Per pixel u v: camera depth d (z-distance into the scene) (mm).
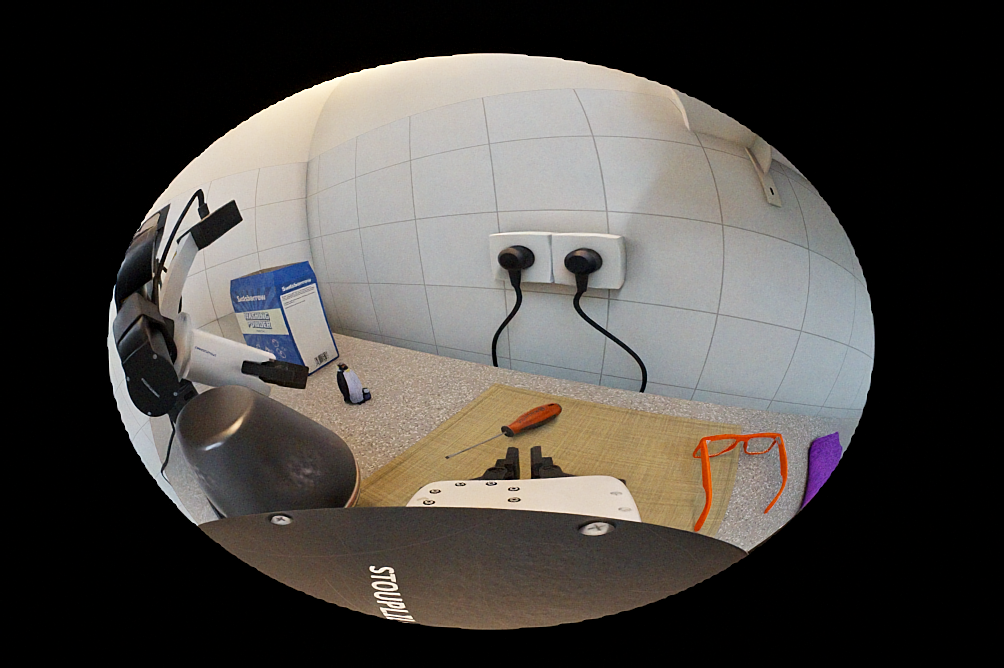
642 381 432
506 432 336
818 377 268
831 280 195
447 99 312
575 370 507
